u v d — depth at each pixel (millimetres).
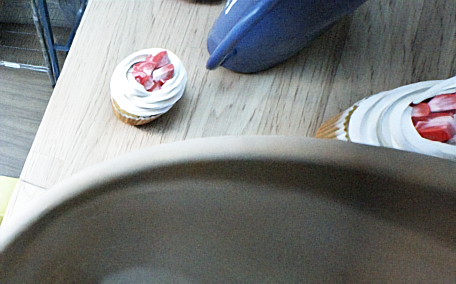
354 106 144
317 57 177
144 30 225
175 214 128
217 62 161
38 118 1246
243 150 75
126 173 86
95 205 117
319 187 83
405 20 165
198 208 118
